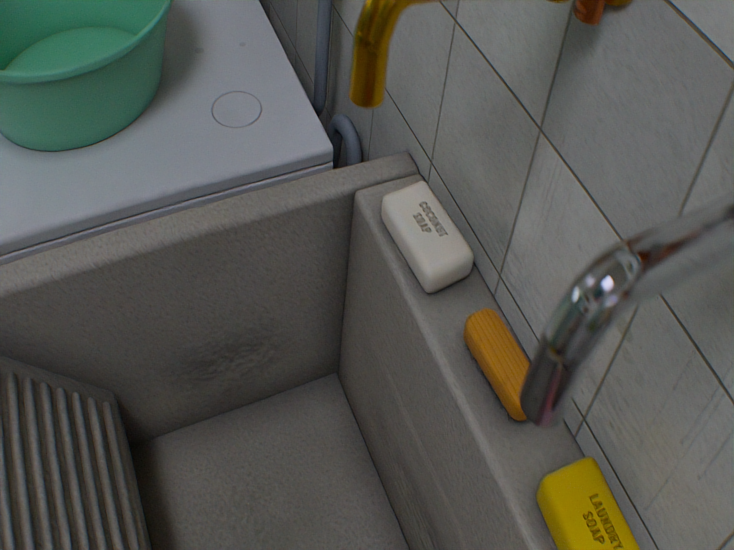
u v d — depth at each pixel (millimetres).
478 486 604
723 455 436
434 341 643
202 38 944
